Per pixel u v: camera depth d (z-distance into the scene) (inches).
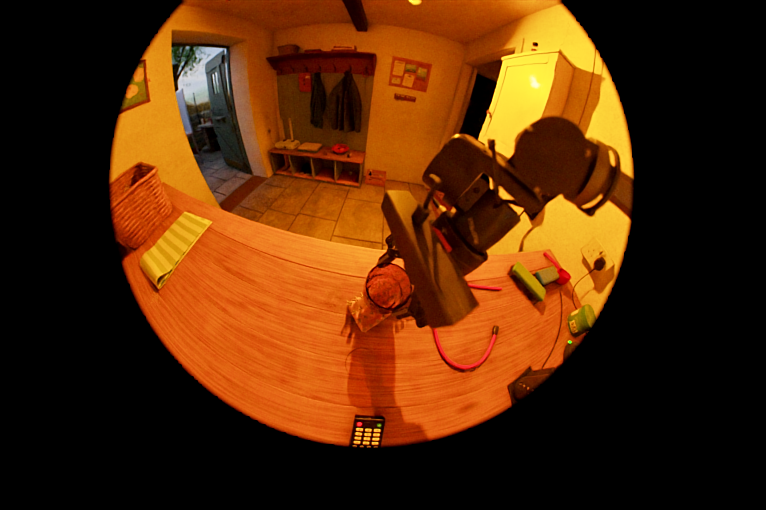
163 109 15.80
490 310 9.11
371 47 53.70
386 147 83.19
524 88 18.25
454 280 3.04
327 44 53.25
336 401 3.49
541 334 5.07
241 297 7.93
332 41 52.39
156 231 7.72
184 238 9.35
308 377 4.63
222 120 58.25
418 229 4.36
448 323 2.20
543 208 18.37
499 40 26.22
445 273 3.19
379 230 59.41
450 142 4.89
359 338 7.70
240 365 3.57
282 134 75.48
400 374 5.48
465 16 26.64
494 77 52.03
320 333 7.56
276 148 75.82
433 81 60.04
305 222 57.16
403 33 48.40
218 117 58.02
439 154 5.28
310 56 54.47
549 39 10.20
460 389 3.75
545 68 11.94
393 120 73.90
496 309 9.04
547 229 16.55
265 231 14.25
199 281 7.12
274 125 75.93
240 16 24.87
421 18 36.19
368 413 2.89
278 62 57.03
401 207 5.08
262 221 52.73
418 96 65.33
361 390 4.40
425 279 3.17
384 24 46.24
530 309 7.93
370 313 8.51
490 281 11.80
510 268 12.90
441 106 66.57
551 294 8.39
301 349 6.25
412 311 5.61
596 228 6.77
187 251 8.59
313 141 83.98
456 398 3.17
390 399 3.85
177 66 99.27
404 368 5.86
